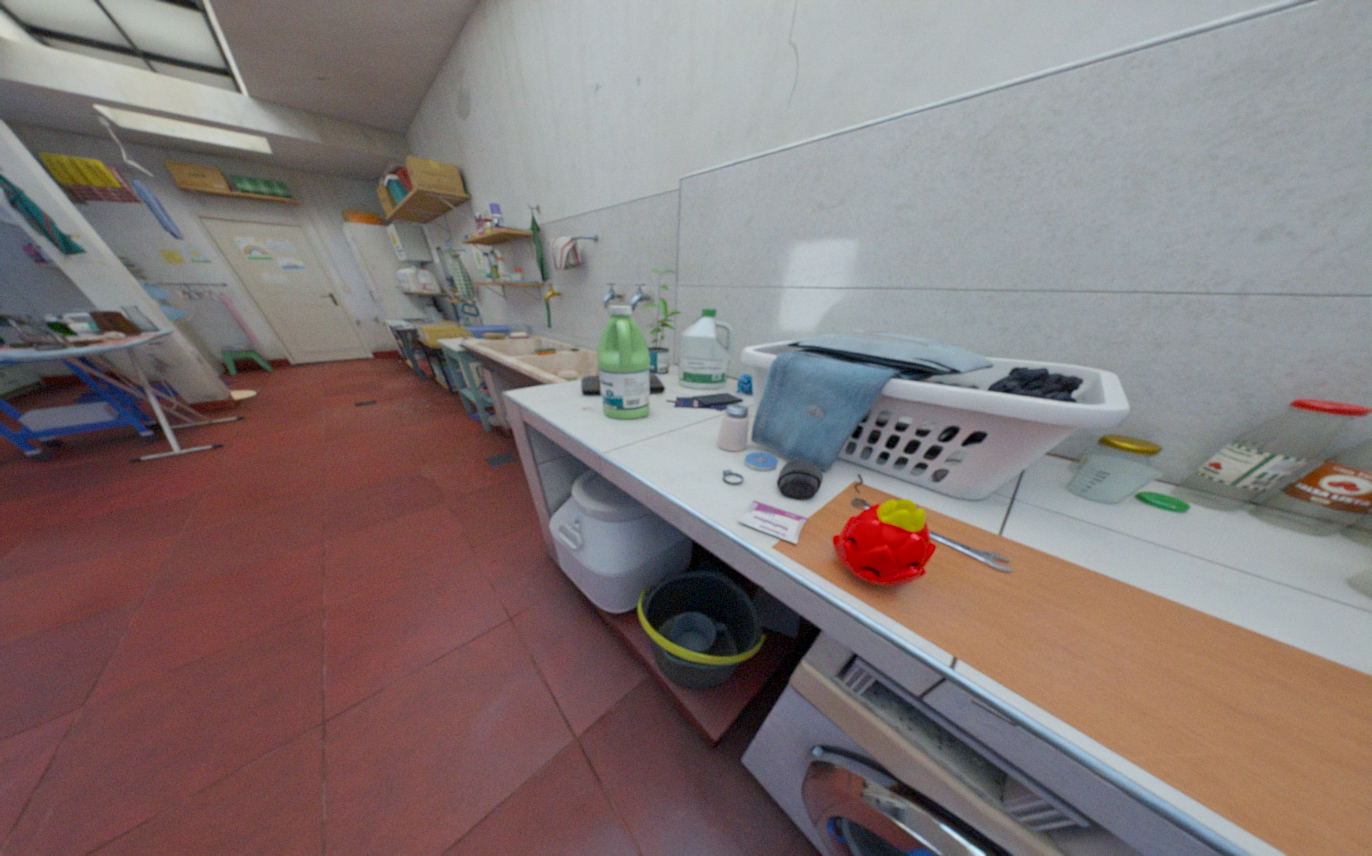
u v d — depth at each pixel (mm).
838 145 685
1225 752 221
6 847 642
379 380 3741
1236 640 294
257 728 821
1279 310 427
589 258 1565
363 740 804
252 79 2045
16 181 1902
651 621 909
